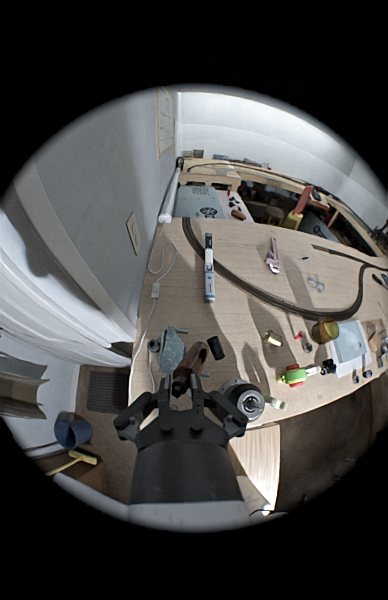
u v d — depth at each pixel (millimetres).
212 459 68
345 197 1772
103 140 146
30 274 150
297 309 495
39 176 70
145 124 281
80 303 219
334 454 836
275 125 1131
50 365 886
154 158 482
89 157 136
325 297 541
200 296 504
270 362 407
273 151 1553
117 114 133
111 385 1226
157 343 379
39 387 716
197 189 1285
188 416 129
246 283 534
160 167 620
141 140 301
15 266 126
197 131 1386
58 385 933
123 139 206
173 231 675
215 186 1420
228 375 388
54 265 137
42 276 159
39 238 100
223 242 651
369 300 567
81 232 175
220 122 1245
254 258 613
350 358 387
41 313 268
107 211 236
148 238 558
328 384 369
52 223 111
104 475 719
